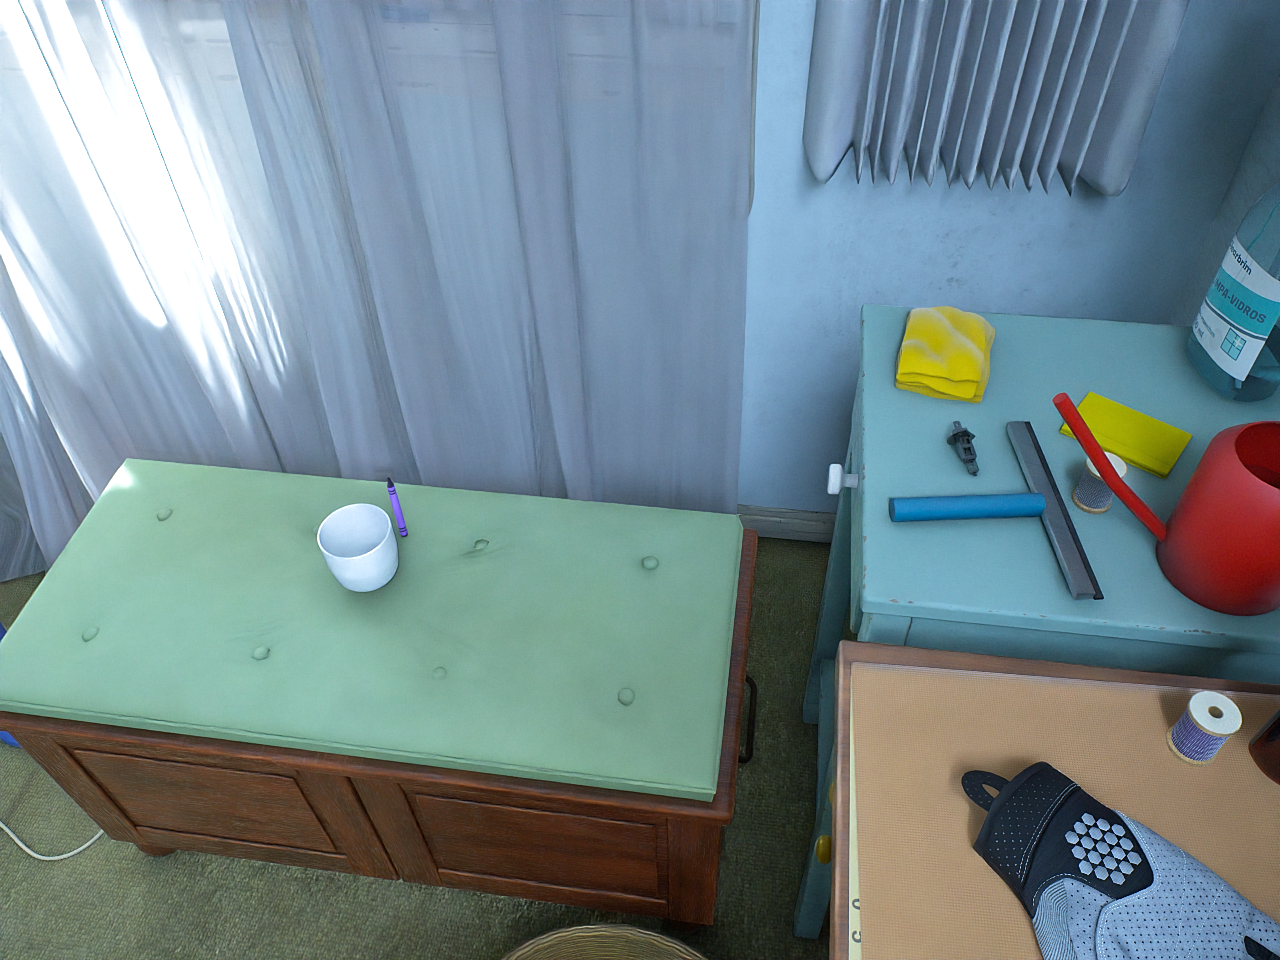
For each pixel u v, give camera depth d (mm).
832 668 1356
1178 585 735
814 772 1442
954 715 653
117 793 1204
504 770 986
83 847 1388
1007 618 736
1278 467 725
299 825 1193
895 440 855
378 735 990
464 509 1182
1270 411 867
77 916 1328
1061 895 549
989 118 1134
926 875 582
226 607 1093
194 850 1307
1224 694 658
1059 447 844
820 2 1068
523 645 1047
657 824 1055
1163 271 1271
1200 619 723
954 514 782
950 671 675
